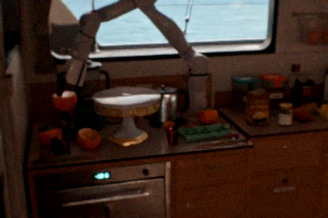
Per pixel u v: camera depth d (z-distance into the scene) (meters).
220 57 2.309
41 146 1.700
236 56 2.330
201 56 2.097
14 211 1.105
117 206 1.793
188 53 2.144
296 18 2.348
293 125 2.083
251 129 2.032
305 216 2.196
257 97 2.030
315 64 2.464
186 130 1.966
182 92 2.107
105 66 2.173
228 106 2.395
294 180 2.109
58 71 2.123
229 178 1.889
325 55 2.462
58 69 2.120
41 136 1.797
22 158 1.704
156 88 2.095
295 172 2.096
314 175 2.129
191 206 1.884
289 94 2.465
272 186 2.088
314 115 2.231
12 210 1.104
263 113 2.057
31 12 2.010
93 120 1.985
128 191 1.784
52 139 1.751
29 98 2.129
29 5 1.999
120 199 1.738
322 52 2.451
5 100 1.087
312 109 2.231
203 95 2.165
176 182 1.830
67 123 1.949
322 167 2.126
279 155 2.042
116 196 1.777
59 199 1.719
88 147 1.759
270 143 2.009
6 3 1.853
